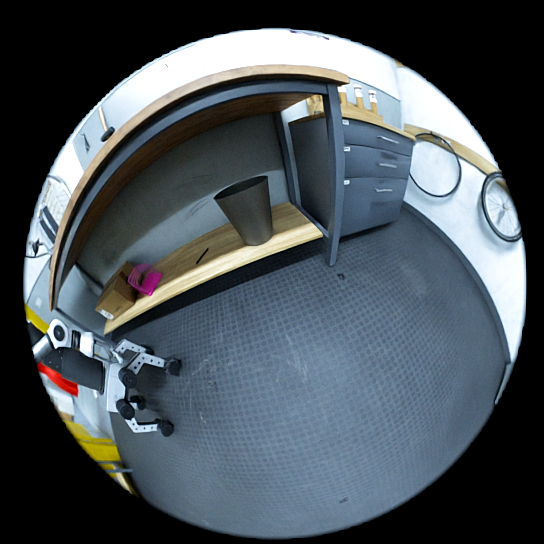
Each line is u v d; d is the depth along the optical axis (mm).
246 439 368
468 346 229
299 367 534
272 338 632
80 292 530
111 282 613
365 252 794
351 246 845
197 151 519
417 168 590
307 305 689
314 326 623
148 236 782
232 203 485
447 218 539
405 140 284
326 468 221
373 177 505
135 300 726
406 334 471
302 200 973
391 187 560
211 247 805
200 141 475
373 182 529
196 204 787
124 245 709
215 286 888
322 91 128
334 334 580
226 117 336
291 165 766
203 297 858
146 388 529
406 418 246
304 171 718
